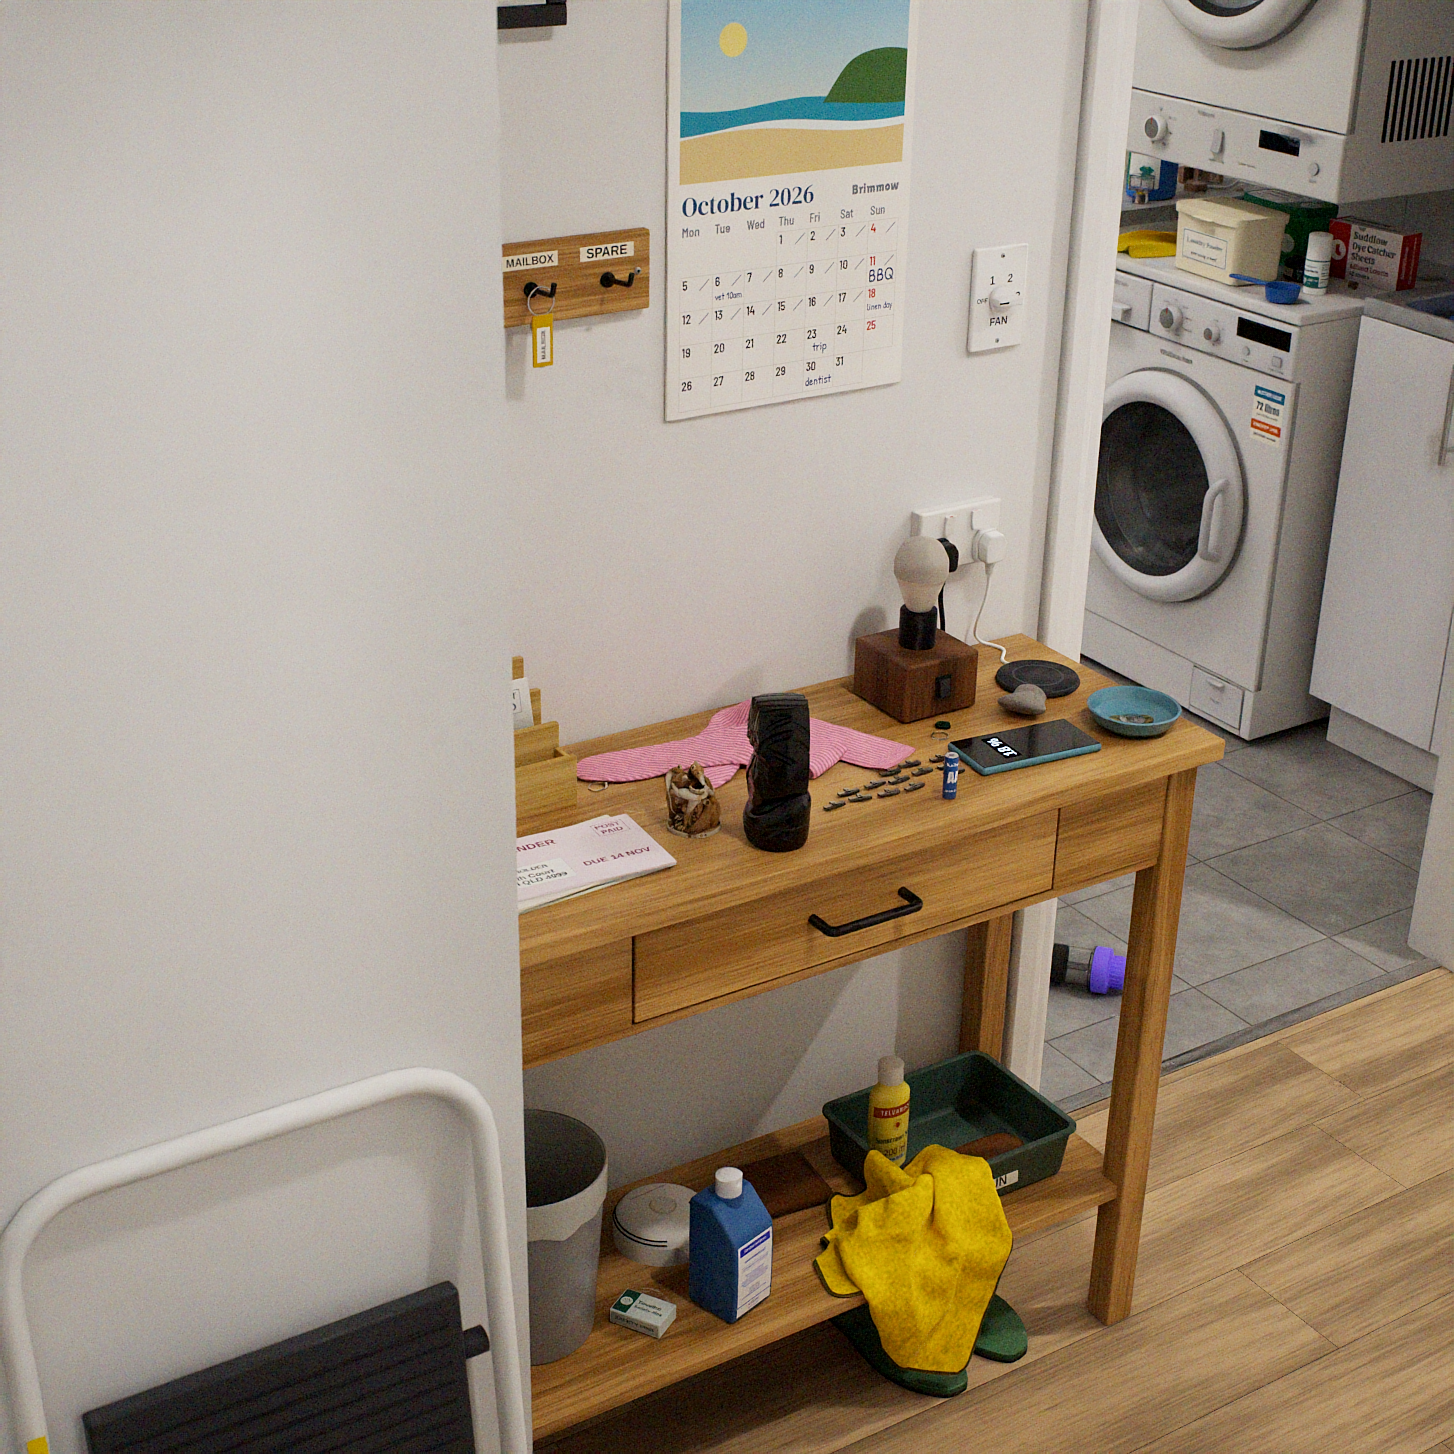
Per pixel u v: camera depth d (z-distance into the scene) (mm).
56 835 1476
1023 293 2479
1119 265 4267
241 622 1492
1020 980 2899
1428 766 4093
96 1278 1626
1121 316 4254
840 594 2510
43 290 1337
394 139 1423
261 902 1583
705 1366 2376
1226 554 4155
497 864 1684
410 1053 1706
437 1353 1770
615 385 2245
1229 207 4124
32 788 1454
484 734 1633
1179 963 3532
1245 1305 2779
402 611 1557
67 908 1501
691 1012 2166
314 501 1488
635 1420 2575
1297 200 4240
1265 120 3940
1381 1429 2580
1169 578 4278
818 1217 2594
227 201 1378
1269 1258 2864
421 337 1485
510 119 2074
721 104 2184
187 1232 1655
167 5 1313
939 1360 2577
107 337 1369
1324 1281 2823
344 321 1451
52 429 1372
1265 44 3913
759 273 2283
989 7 2320
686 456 2325
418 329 1482
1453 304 3971
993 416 2535
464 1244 1810
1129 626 4475
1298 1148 3084
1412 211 4378
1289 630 4200
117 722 1470
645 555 2344
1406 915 3684
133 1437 1639
